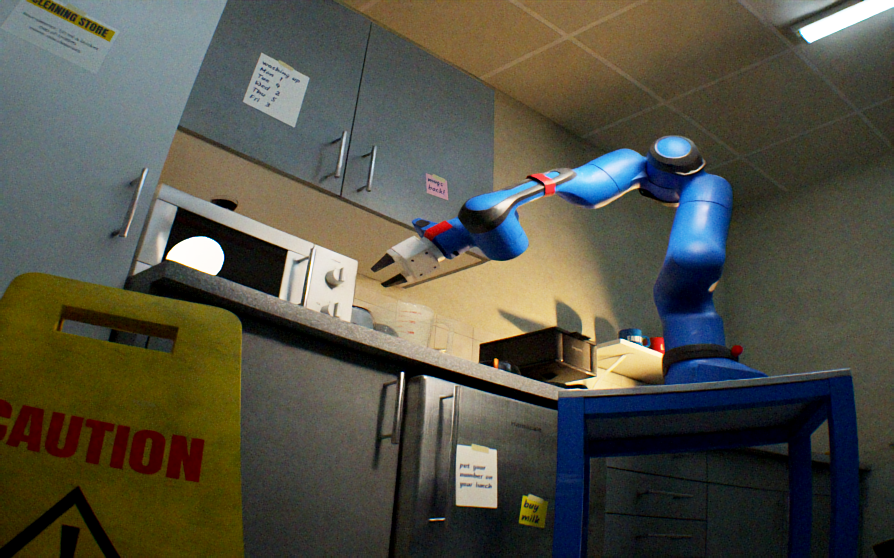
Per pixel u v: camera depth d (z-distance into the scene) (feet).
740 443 4.894
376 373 5.018
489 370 5.482
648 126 12.005
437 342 8.239
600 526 5.354
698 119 11.787
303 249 5.718
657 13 10.001
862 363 10.527
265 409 4.366
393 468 4.693
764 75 10.846
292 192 6.820
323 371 4.767
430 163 7.816
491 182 8.297
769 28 10.049
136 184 4.759
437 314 8.446
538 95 11.545
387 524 4.422
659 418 4.648
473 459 4.957
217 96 6.489
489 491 4.890
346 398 4.766
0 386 2.028
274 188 6.781
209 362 2.351
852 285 11.421
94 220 4.586
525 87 11.412
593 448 5.100
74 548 1.659
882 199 11.841
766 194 13.420
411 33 10.604
